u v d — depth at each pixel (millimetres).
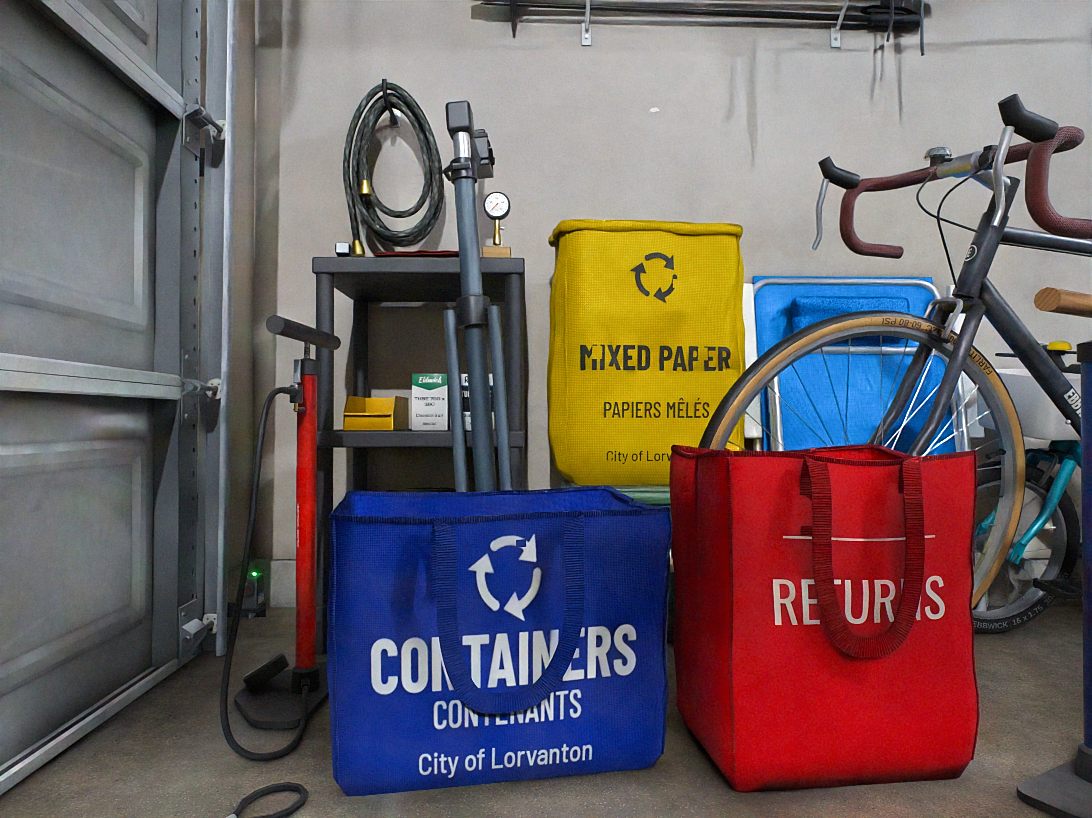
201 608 1407
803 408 1674
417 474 1789
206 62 1398
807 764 878
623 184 1804
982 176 1181
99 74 1130
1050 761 970
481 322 1332
